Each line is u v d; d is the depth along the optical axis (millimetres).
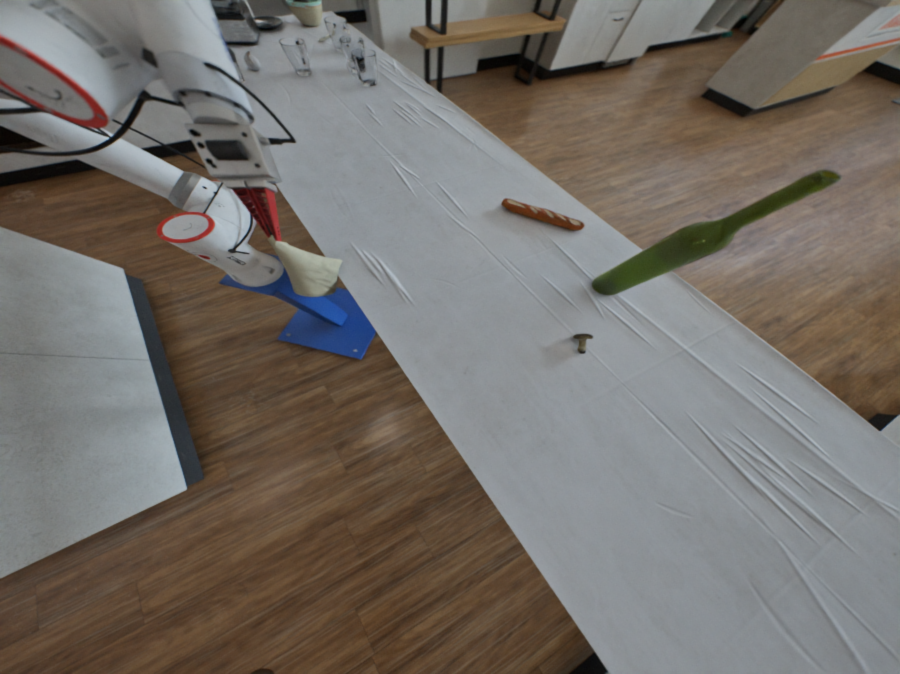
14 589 802
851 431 423
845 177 1978
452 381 426
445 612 828
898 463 405
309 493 946
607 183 1806
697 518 360
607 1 1960
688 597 323
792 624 317
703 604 321
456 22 1827
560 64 2289
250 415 1050
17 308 761
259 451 996
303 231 1482
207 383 1095
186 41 225
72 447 677
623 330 483
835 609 325
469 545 904
